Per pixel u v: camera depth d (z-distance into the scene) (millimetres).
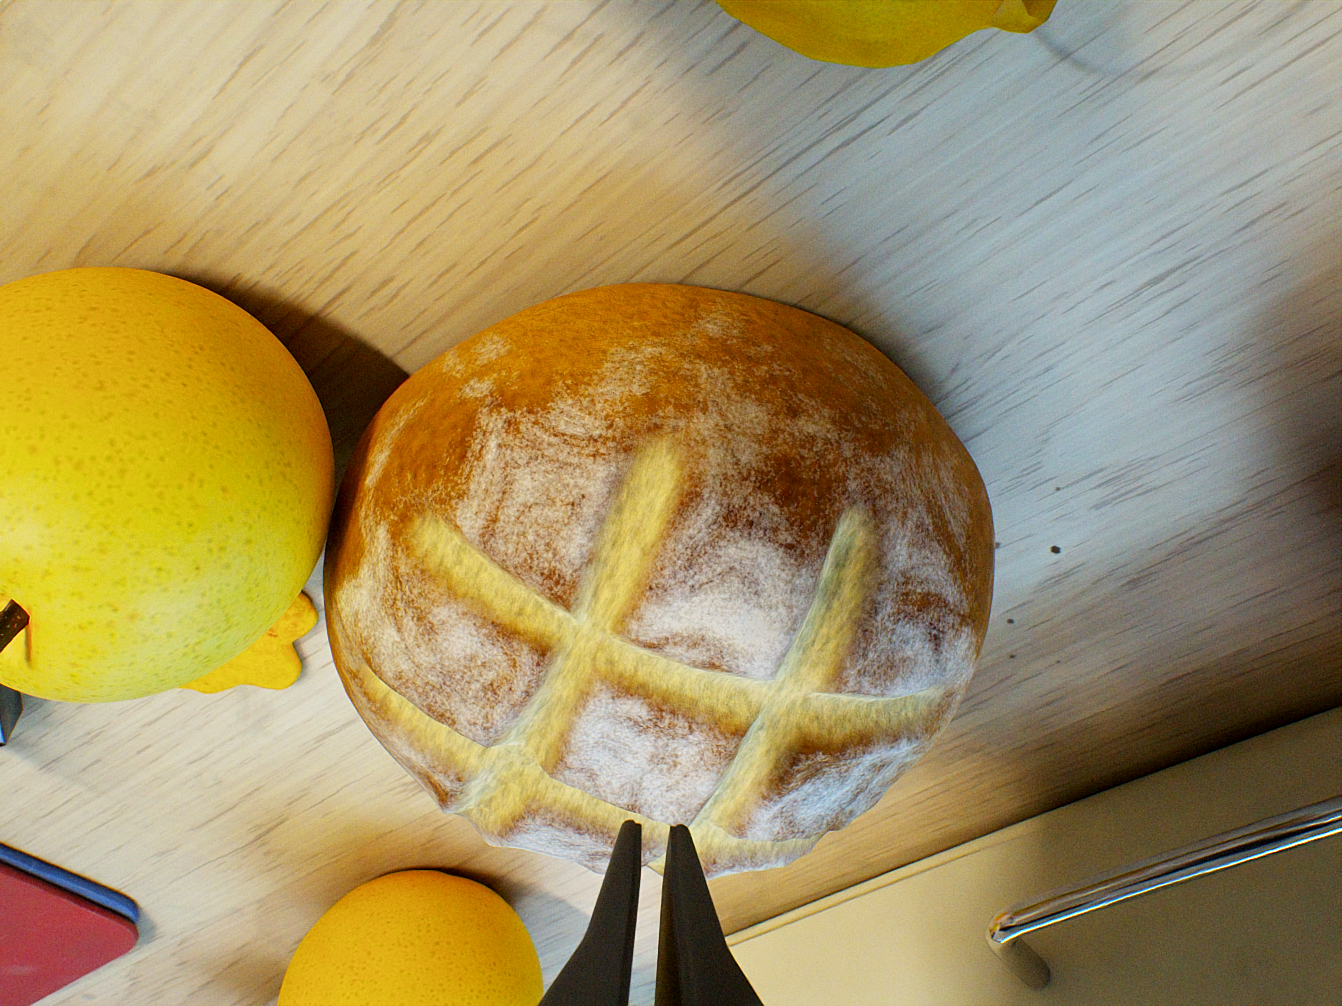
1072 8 245
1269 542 336
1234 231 276
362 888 436
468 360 270
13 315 250
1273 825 326
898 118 259
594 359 255
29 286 258
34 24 251
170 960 488
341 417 313
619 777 270
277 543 261
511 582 256
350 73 255
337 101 259
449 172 269
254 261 284
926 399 287
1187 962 364
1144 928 373
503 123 261
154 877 451
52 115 263
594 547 246
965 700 381
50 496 235
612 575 252
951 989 400
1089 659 368
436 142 264
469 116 261
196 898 460
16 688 260
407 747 282
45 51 255
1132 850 385
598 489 244
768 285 286
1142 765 400
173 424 245
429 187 271
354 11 247
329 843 437
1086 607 354
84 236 281
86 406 240
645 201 272
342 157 267
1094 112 259
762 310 270
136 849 439
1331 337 294
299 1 247
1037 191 270
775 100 257
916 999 406
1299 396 305
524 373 257
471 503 252
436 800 298
